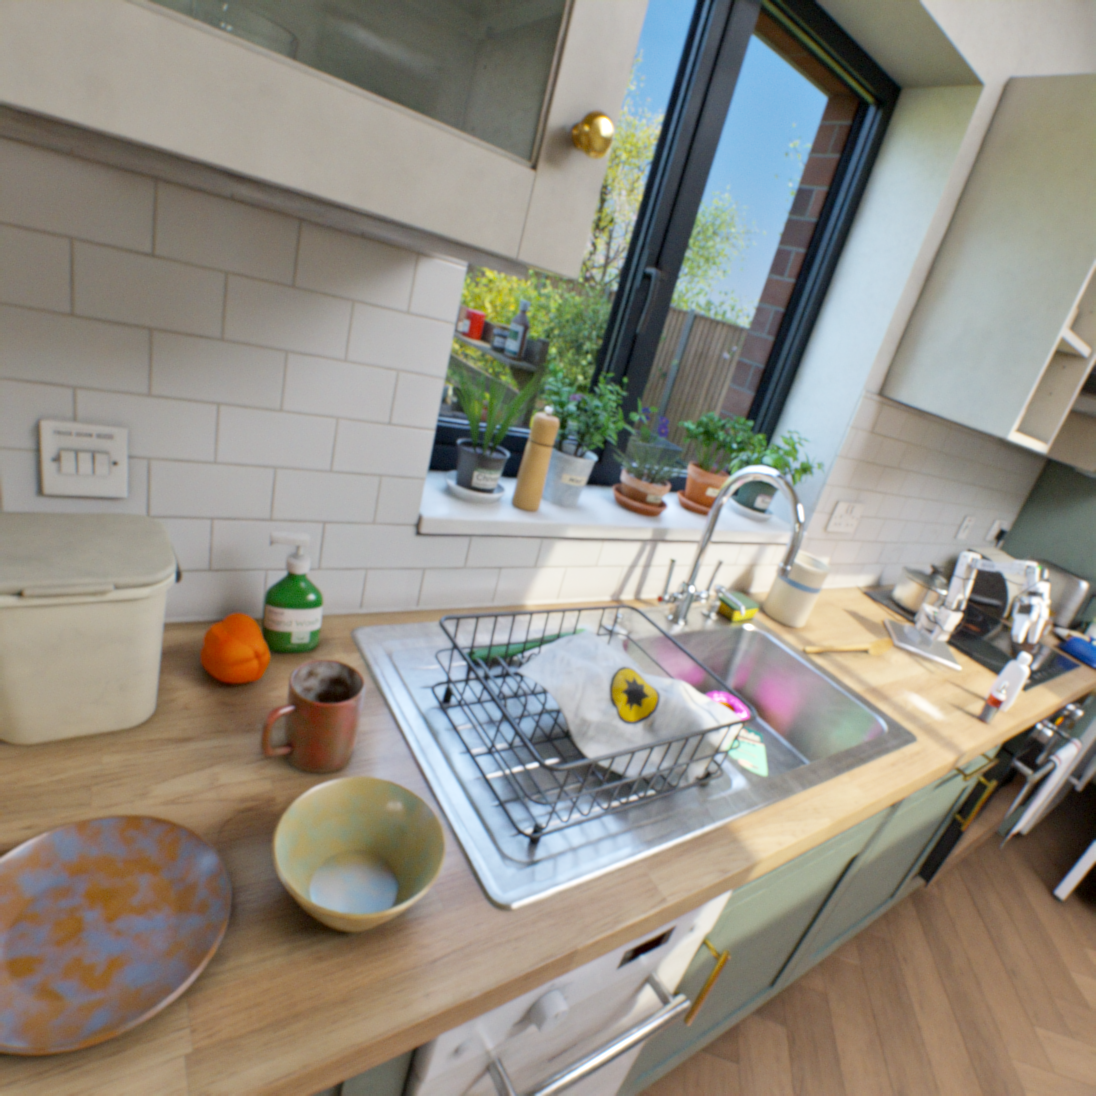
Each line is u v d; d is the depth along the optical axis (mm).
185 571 816
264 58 384
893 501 1831
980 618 2016
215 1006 447
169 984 437
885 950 1848
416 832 595
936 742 1158
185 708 704
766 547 1560
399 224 510
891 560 2012
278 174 418
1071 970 1967
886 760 1048
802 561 1517
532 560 1149
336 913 473
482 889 607
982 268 1332
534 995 630
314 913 488
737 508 1571
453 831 660
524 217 526
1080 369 1405
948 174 1313
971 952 1929
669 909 662
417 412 896
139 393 696
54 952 438
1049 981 1899
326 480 868
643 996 841
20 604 520
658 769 735
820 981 1689
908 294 1424
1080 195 1178
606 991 752
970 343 1359
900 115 1391
